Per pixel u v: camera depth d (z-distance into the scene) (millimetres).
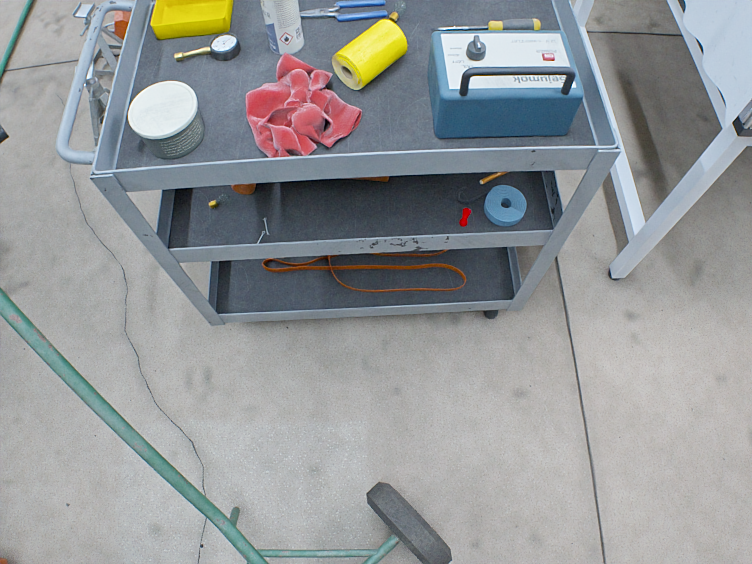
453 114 863
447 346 1612
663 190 1819
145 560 1379
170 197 1201
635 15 2169
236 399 1555
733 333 1612
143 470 1475
